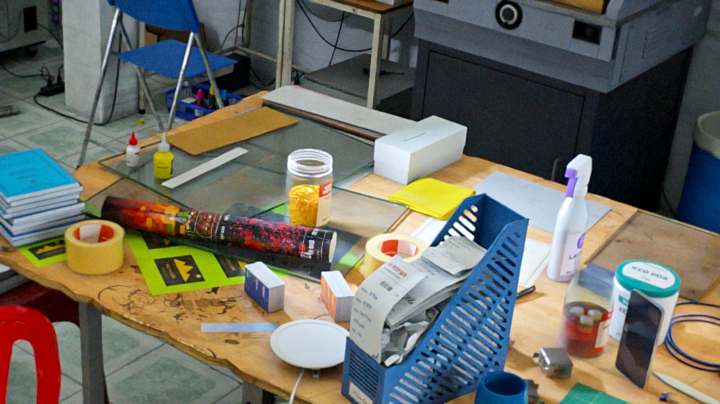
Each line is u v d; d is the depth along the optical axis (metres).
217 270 2.104
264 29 5.137
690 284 2.213
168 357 3.114
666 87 3.826
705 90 4.030
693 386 1.885
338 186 2.485
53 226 2.151
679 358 1.953
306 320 1.913
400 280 1.672
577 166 2.062
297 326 1.895
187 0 3.719
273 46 5.137
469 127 3.625
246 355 1.857
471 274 1.690
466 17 3.469
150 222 2.161
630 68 3.389
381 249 2.146
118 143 4.419
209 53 4.187
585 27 3.277
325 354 1.825
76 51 4.519
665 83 3.802
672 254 2.325
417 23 3.616
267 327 1.940
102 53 4.443
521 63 3.433
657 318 1.801
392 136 2.565
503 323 1.791
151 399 2.933
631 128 3.660
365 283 1.694
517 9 3.362
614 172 3.663
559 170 3.474
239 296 2.026
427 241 2.284
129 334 3.201
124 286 2.023
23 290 2.446
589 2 3.241
